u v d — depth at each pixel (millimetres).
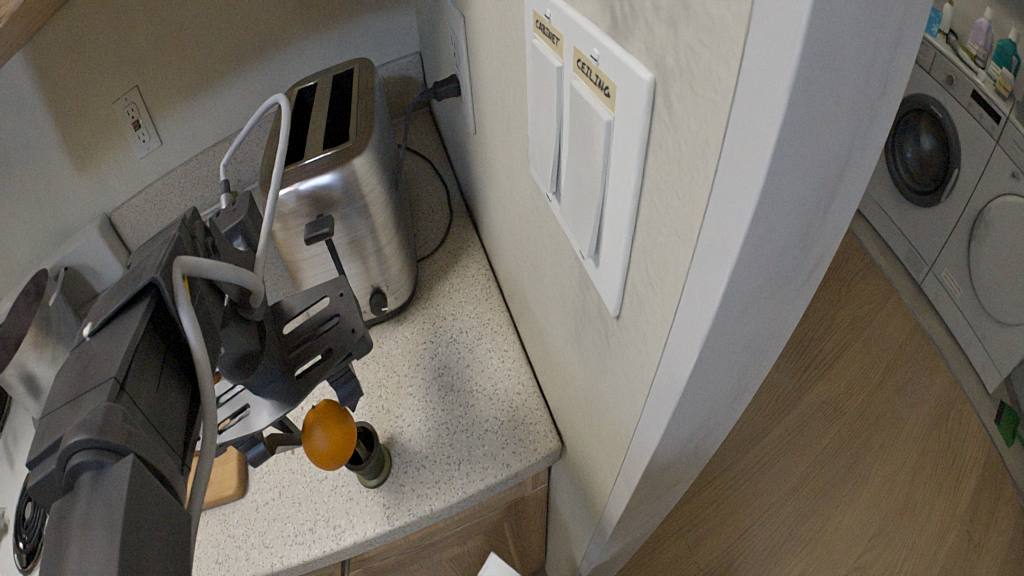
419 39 722
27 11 144
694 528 1141
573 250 261
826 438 1231
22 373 334
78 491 57
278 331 247
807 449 1223
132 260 125
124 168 550
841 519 1053
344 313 256
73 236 514
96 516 56
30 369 350
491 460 409
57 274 438
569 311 300
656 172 152
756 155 101
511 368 468
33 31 262
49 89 375
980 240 1091
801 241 144
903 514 990
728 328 155
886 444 1159
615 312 214
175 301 108
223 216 248
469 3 336
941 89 1169
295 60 640
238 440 235
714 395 210
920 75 1268
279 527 364
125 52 450
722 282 130
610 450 288
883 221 1721
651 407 207
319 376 238
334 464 308
